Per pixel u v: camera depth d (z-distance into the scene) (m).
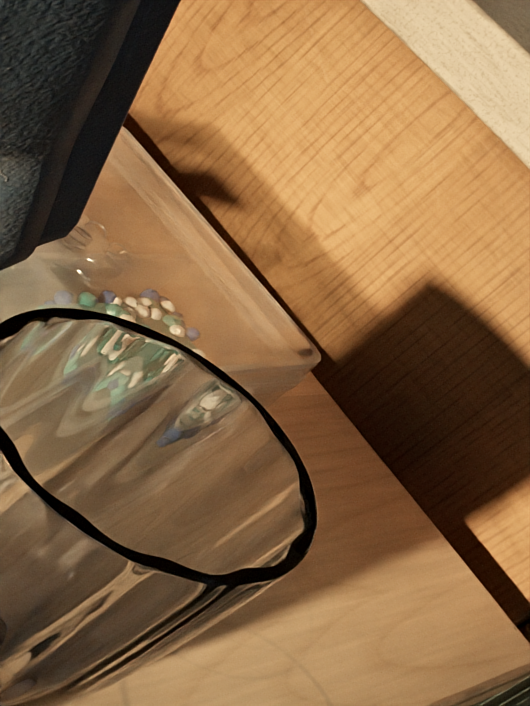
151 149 0.669
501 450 0.562
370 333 0.598
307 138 0.615
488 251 0.564
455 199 0.572
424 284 0.582
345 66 0.602
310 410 0.549
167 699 0.380
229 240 0.642
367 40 0.595
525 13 0.602
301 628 0.441
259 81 0.630
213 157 0.646
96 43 0.060
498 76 0.545
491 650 0.497
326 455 0.531
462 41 0.554
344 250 0.605
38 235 0.082
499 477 0.563
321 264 0.612
